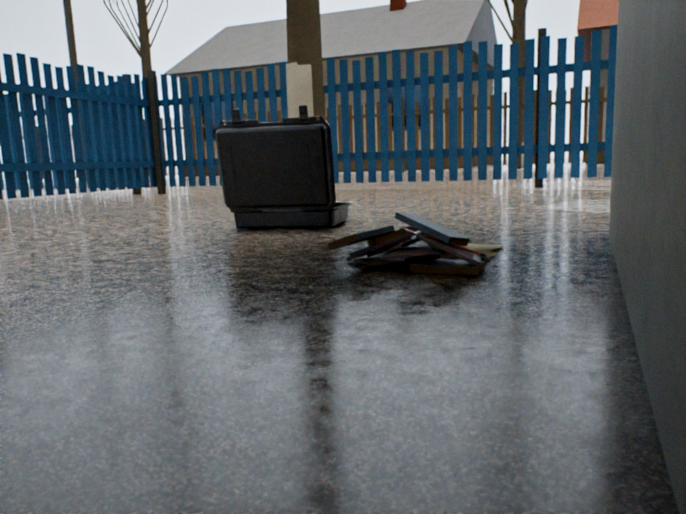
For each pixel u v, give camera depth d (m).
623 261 1.296
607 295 1.272
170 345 1.029
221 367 0.907
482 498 0.537
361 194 5.329
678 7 0.593
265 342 1.025
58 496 0.568
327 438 0.663
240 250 2.133
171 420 0.725
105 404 0.783
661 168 0.681
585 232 2.272
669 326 0.581
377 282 1.491
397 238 1.699
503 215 3.021
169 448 0.654
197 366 0.916
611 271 1.522
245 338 1.053
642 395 0.750
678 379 0.520
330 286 1.464
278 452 0.635
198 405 0.767
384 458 0.614
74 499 0.561
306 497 0.548
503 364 0.876
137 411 0.756
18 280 1.702
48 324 1.202
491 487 0.554
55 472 0.613
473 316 1.143
